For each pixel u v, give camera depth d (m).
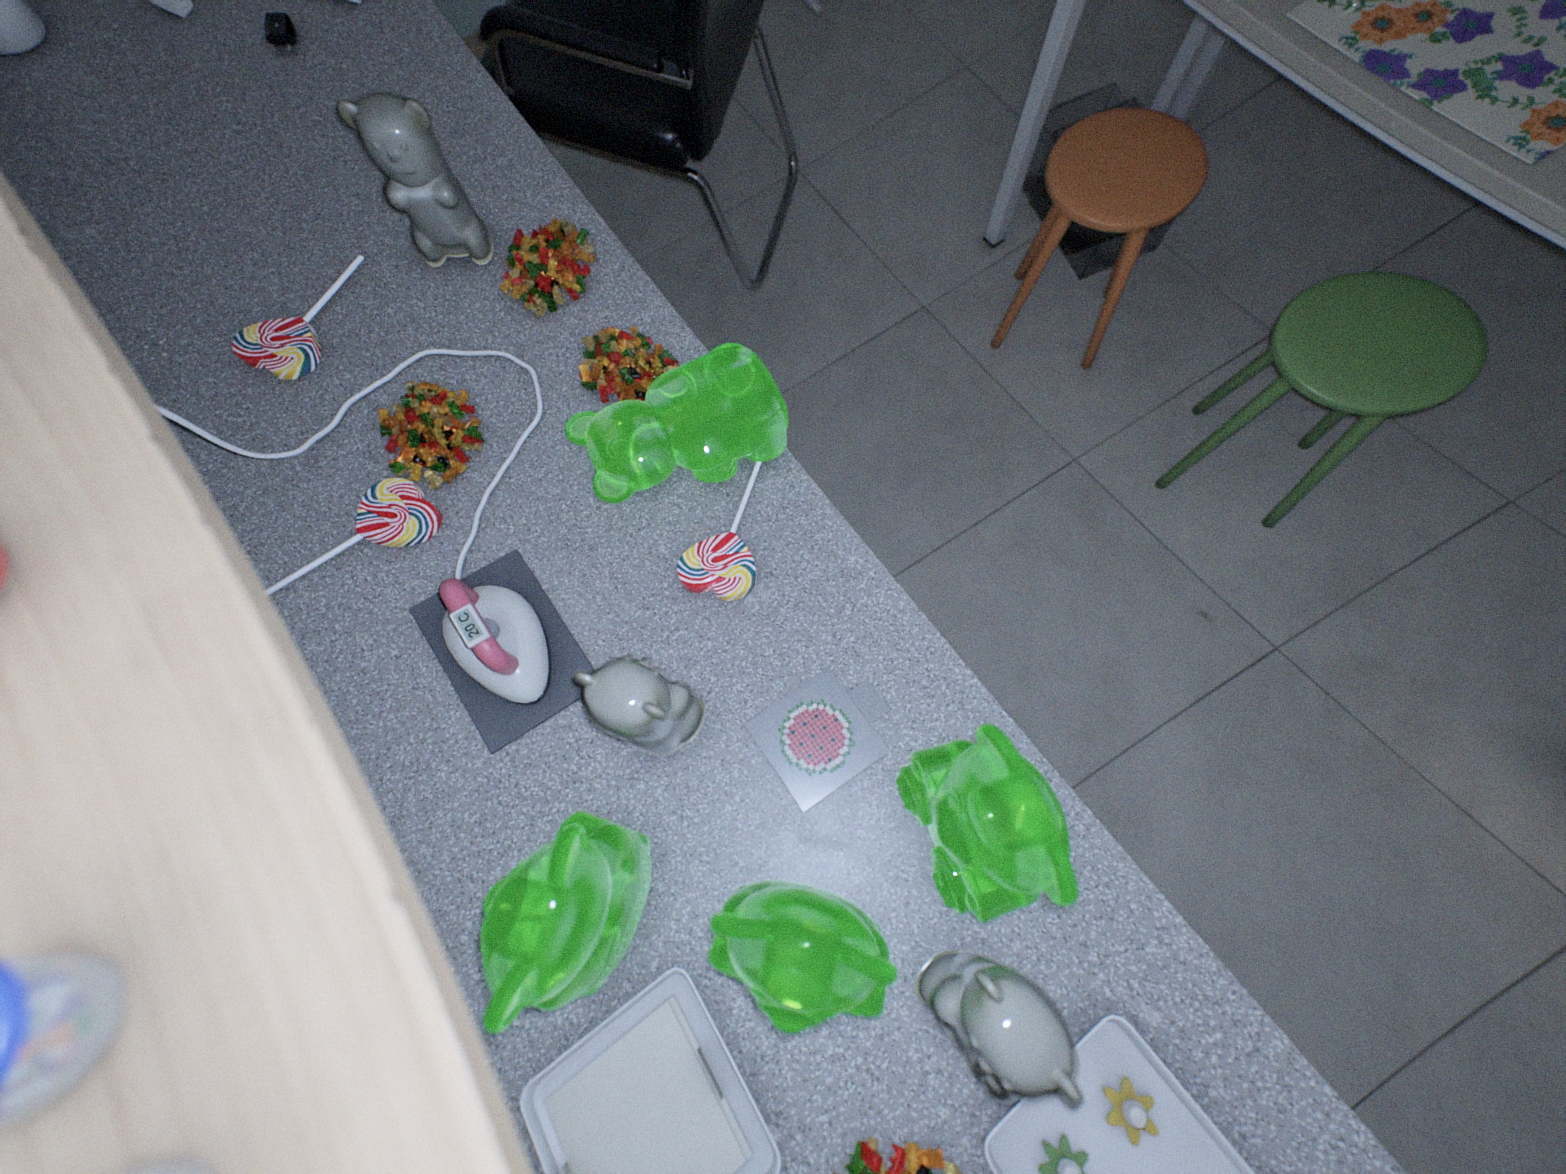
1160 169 1.624
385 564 0.882
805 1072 0.692
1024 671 1.719
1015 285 2.100
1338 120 2.222
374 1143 0.295
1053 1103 0.678
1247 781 1.624
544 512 0.899
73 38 1.166
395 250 1.043
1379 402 1.416
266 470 0.930
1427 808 1.602
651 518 0.891
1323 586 1.767
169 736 0.350
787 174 2.272
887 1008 0.706
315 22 1.181
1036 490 1.880
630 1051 0.698
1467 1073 1.460
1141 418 1.938
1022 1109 0.677
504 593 0.821
